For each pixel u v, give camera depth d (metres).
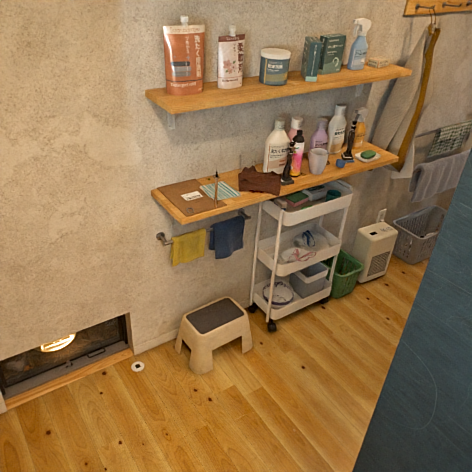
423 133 2.700
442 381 0.784
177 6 1.571
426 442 0.858
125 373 2.237
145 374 2.239
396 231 2.798
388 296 2.840
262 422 2.067
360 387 2.262
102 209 1.801
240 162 2.087
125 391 2.154
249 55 1.830
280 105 2.052
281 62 1.749
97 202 1.773
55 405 2.072
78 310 1.986
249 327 2.361
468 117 3.023
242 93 1.693
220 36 1.628
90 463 1.869
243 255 2.430
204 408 2.106
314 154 2.038
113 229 1.877
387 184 2.879
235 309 2.337
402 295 2.857
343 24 2.026
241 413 2.098
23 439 1.936
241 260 2.441
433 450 0.850
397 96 2.331
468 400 0.752
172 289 2.252
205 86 1.732
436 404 0.810
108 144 1.678
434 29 2.196
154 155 1.811
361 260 2.832
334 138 2.251
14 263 1.706
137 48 1.564
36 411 2.043
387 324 2.637
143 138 1.747
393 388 0.889
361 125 2.314
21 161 1.535
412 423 0.874
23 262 1.724
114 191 1.791
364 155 2.245
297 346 2.452
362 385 2.272
